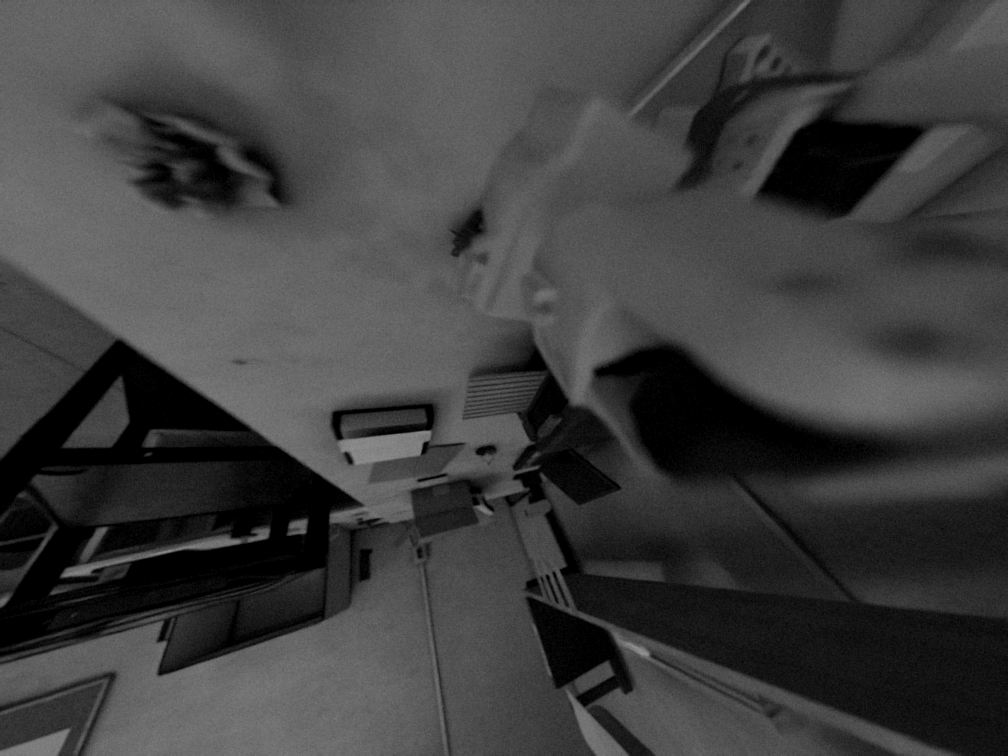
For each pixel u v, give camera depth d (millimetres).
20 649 435
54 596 476
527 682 1491
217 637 1312
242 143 120
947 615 301
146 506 889
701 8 134
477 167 166
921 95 74
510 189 64
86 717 1179
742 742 628
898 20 158
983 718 196
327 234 176
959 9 149
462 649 1539
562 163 59
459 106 141
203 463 753
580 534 1175
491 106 144
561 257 52
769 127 97
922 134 86
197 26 104
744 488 526
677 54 146
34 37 98
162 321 196
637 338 56
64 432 625
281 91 122
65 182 128
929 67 72
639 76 150
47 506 727
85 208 137
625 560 917
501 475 975
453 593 1711
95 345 976
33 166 122
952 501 323
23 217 134
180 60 109
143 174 119
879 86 78
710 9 135
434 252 205
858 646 296
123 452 656
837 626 337
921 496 343
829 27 144
